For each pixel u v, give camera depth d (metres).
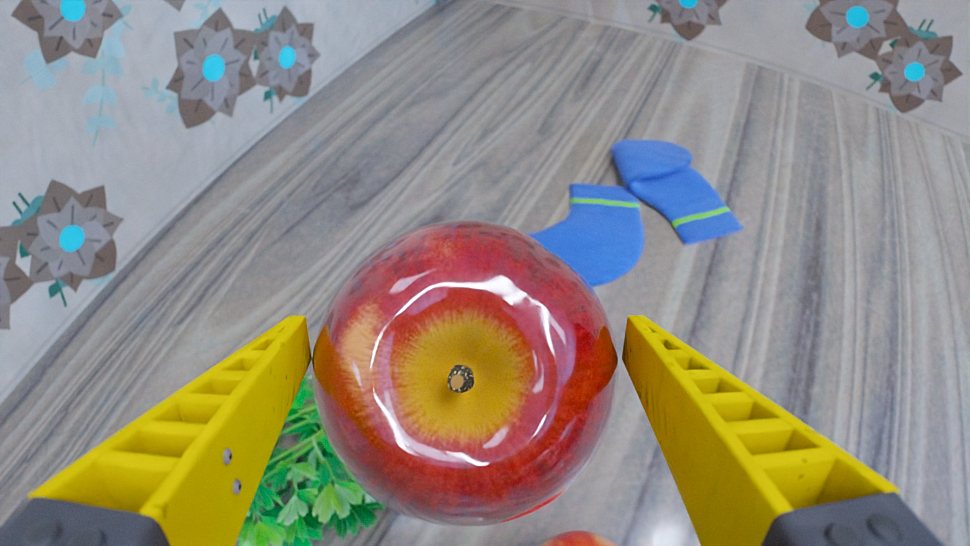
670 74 0.671
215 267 0.501
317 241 0.513
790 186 0.527
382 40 0.770
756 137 0.581
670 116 0.610
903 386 0.374
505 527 0.340
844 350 0.401
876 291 0.436
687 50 0.714
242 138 0.605
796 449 0.072
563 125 0.606
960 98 0.543
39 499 0.052
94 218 0.459
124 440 0.067
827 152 0.562
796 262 0.463
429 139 0.603
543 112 0.624
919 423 0.352
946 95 0.552
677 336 0.423
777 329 0.420
